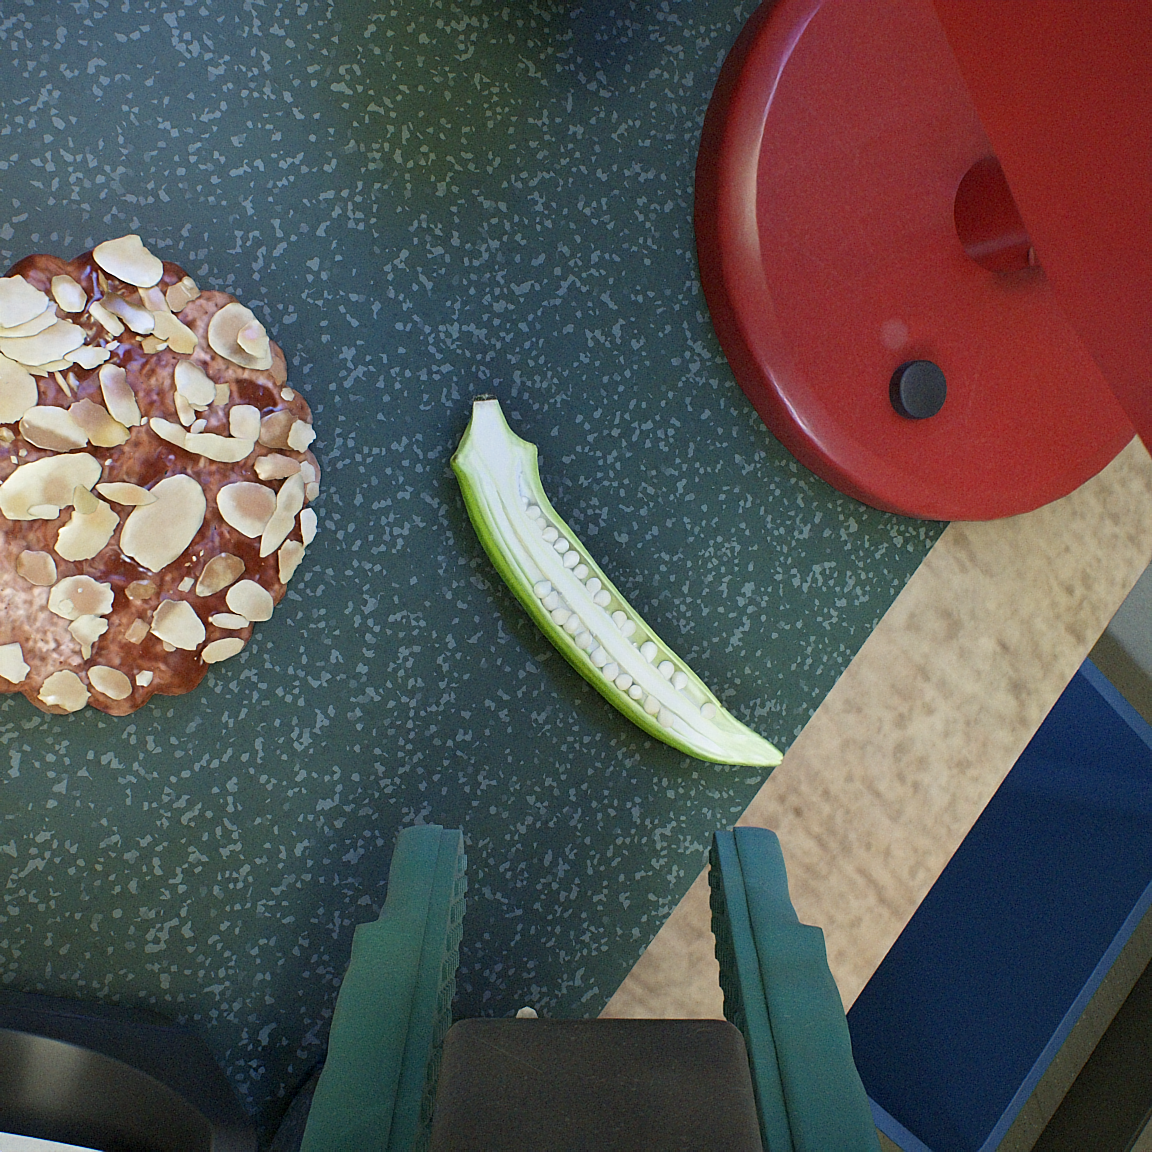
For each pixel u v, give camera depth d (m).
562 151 0.422
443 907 0.259
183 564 0.370
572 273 0.425
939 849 0.488
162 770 0.388
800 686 0.463
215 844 0.394
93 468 0.357
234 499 0.373
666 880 0.448
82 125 0.371
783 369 0.436
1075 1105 1.491
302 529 0.380
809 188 0.433
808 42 0.431
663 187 0.435
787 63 0.429
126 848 0.385
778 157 0.429
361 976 0.239
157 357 0.365
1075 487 0.483
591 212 0.427
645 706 0.429
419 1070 0.219
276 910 0.402
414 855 0.274
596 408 0.431
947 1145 1.045
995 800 1.227
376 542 0.407
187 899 0.392
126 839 0.385
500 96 0.414
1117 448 0.488
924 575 0.480
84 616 0.359
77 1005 0.373
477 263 0.414
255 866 0.399
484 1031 0.171
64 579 0.358
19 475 0.351
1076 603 0.505
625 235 0.431
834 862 0.472
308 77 0.393
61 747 0.377
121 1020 0.365
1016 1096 1.040
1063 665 0.504
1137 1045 1.486
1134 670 1.154
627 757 0.441
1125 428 0.486
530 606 0.415
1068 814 1.168
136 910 0.387
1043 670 0.501
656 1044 0.169
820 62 0.432
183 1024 0.393
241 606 0.375
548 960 0.434
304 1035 0.406
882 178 0.441
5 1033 0.342
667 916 0.449
